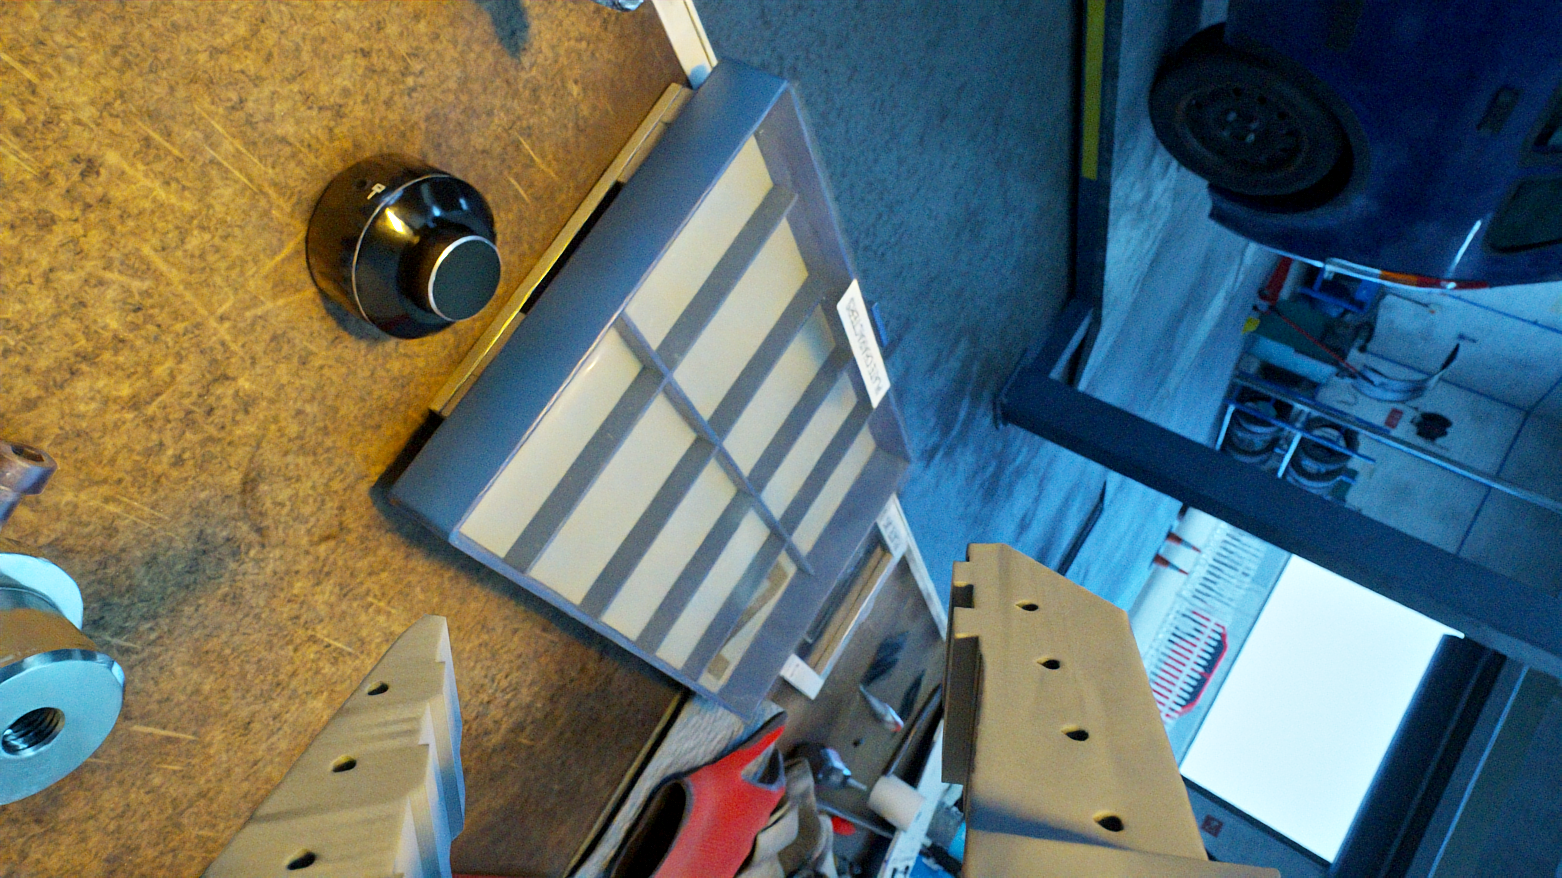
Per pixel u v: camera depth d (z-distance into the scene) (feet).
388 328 0.994
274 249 0.951
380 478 1.183
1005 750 0.271
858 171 7.691
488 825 1.741
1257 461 41.207
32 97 0.750
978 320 11.535
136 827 1.123
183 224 0.874
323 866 0.243
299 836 0.252
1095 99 10.485
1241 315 31.729
